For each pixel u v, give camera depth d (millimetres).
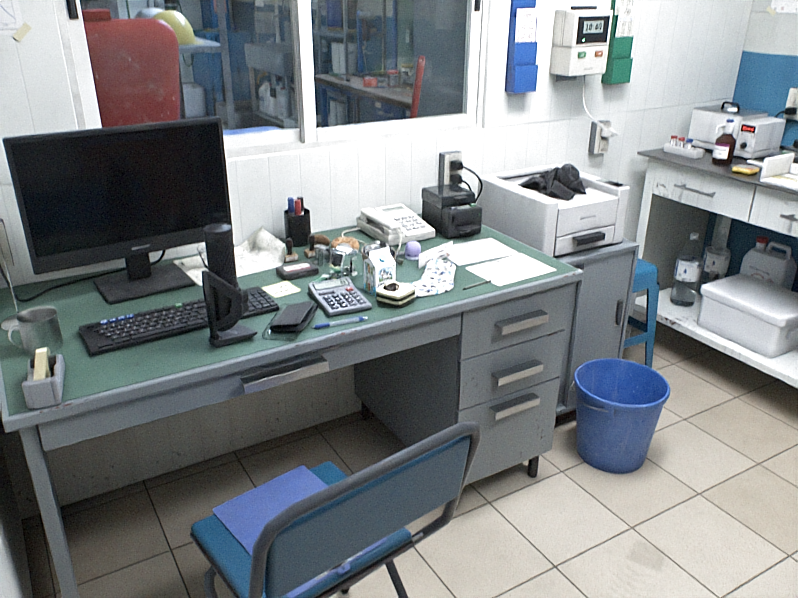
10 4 1638
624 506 2179
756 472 2334
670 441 2485
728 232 3219
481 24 2325
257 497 1517
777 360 2610
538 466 2353
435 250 2001
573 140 2699
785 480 2299
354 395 2602
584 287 2343
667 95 2873
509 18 2349
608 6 2547
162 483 2265
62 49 1726
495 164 2546
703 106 3011
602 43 2459
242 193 2094
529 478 2296
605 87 2683
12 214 1800
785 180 2384
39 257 1672
